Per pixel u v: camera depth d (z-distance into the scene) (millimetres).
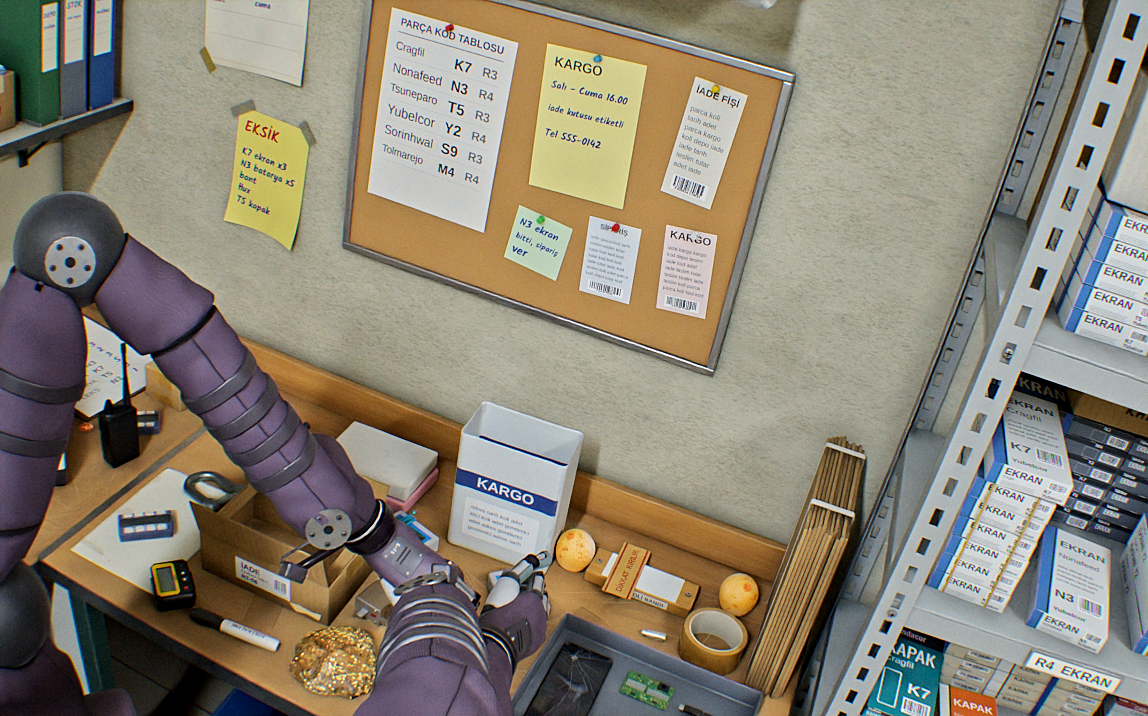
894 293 1350
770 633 1303
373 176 1521
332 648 1212
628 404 1554
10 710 754
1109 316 919
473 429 1466
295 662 1203
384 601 1319
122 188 1725
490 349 1596
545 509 1420
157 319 784
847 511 1249
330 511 917
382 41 1429
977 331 1332
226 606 1276
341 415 1719
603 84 1350
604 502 1608
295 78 1507
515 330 1566
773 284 1401
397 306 1622
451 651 572
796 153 1318
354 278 1628
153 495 1426
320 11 1456
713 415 1513
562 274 1486
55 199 737
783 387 1458
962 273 1308
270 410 868
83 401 1571
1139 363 906
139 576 1278
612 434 1585
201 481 1483
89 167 1734
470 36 1383
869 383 1413
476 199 1479
